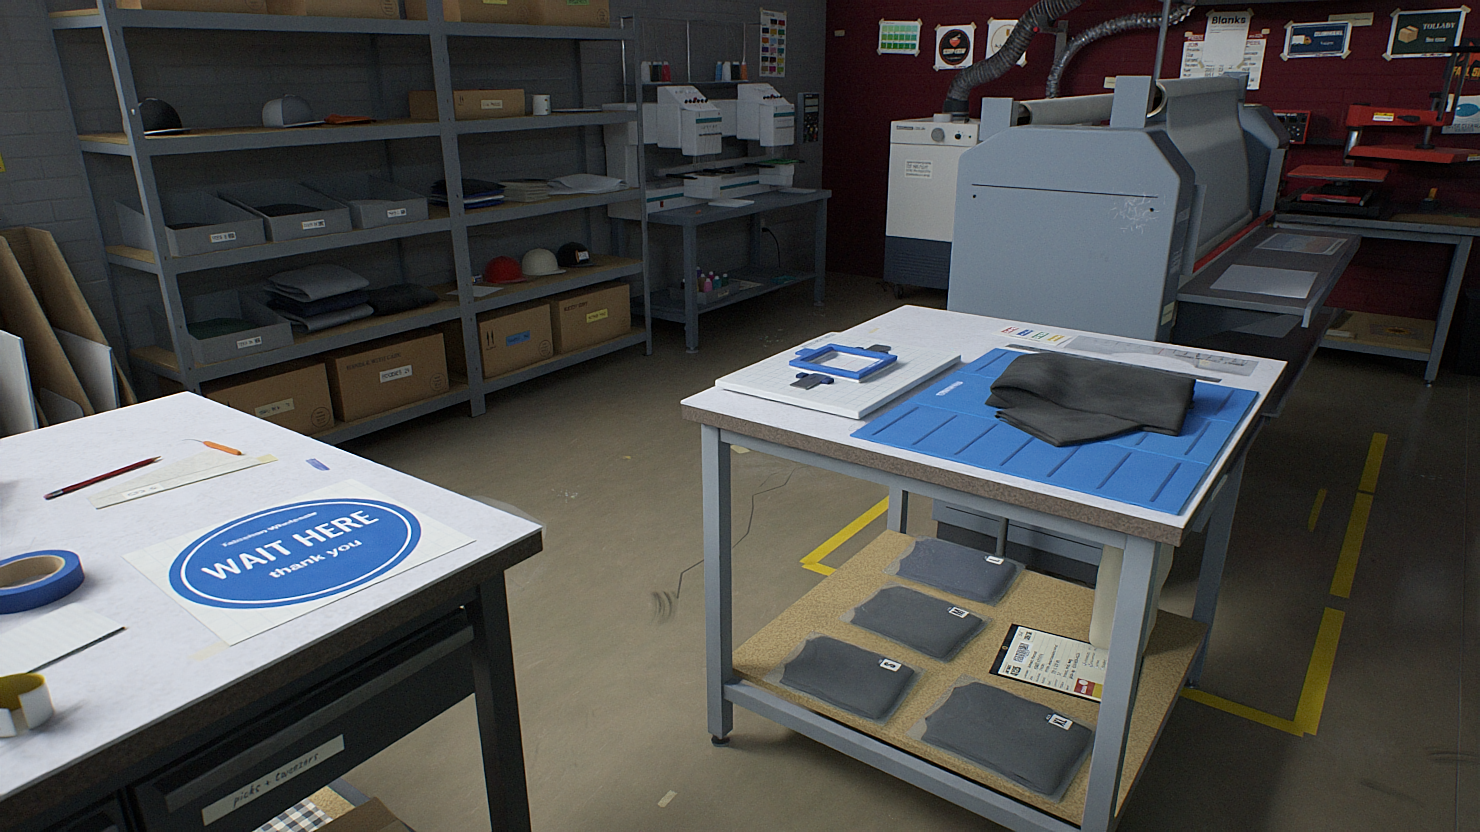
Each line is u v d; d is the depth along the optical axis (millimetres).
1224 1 5295
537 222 4960
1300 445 3947
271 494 1401
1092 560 2801
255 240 3371
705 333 5641
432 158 4370
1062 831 1730
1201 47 5426
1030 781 1792
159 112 3163
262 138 3291
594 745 2223
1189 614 2740
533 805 2043
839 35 6708
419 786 2099
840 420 1796
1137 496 1463
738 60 6033
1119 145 2427
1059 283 2621
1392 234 4577
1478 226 4376
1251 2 5222
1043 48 5932
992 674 2143
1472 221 4507
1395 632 2649
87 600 1124
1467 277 5017
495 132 4626
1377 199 4796
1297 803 2039
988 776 1836
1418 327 5008
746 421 1820
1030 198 2600
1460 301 5064
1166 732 2257
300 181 3889
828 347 2116
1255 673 2474
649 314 5149
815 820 1999
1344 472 3685
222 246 3279
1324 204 4678
